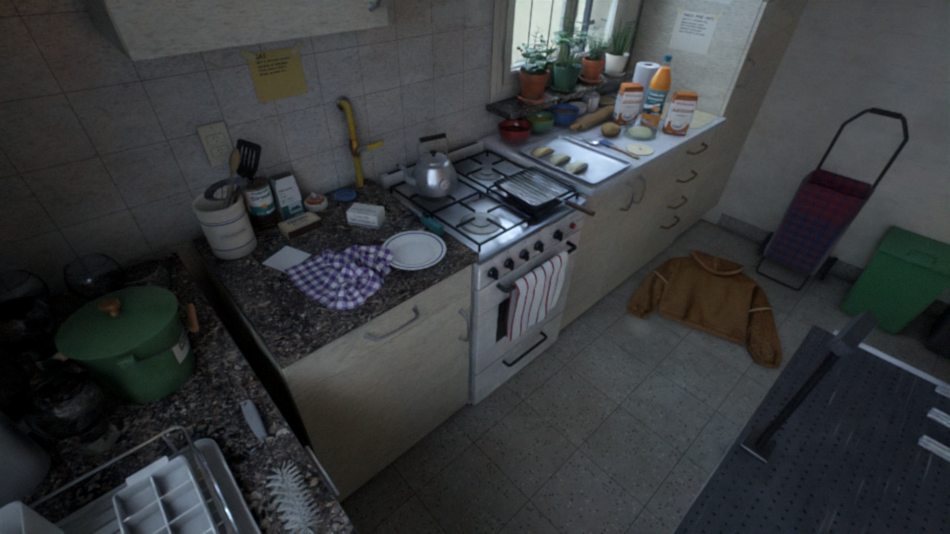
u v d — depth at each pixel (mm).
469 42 1671
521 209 1571
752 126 2686
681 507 1613
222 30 869
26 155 994
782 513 934
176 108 1140
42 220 1067
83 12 947
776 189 2732
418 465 1714
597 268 2085
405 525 1547
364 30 1375
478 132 1938
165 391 914
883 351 2219
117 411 896
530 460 1738
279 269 1222
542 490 1649
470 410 1907
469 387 1782
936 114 2106
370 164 1631
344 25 1023
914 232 2341
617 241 2093
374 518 1562
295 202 1406
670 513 1596
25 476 758
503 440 1802
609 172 1723
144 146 1133
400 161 1719
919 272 2114
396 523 1551
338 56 1359
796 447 1051
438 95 1691
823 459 1029
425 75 1607
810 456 1034
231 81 1195
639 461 1745
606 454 1764
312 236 1351
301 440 1419
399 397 1439
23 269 1088
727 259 2789
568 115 2035
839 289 2584
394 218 1439
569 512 1591
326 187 1551
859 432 1086
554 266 1568
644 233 2299
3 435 721
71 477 793
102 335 808
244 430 868
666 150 1900
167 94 1113
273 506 759
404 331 1289
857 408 1139
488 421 1867
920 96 2120
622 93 2024
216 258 1257
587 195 1656
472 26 1645
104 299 889
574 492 1646
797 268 2536
